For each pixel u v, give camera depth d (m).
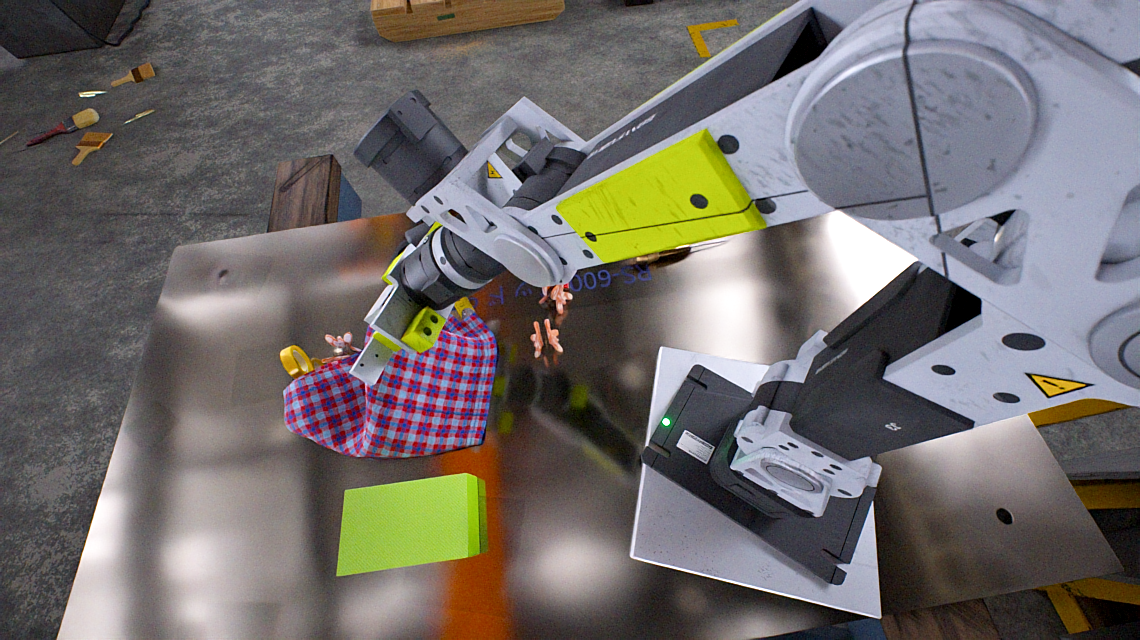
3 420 1.200
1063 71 0.070
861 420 0.194
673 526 0.415
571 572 0.417
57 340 1.303
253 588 0.423
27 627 0.980
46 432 1.179
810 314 0.523
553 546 0.427
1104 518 0.977
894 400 0.169
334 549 0.435
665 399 0.469
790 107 0.105
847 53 0.084
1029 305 0.106
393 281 0.357
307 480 0.465
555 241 0.223
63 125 1.709
